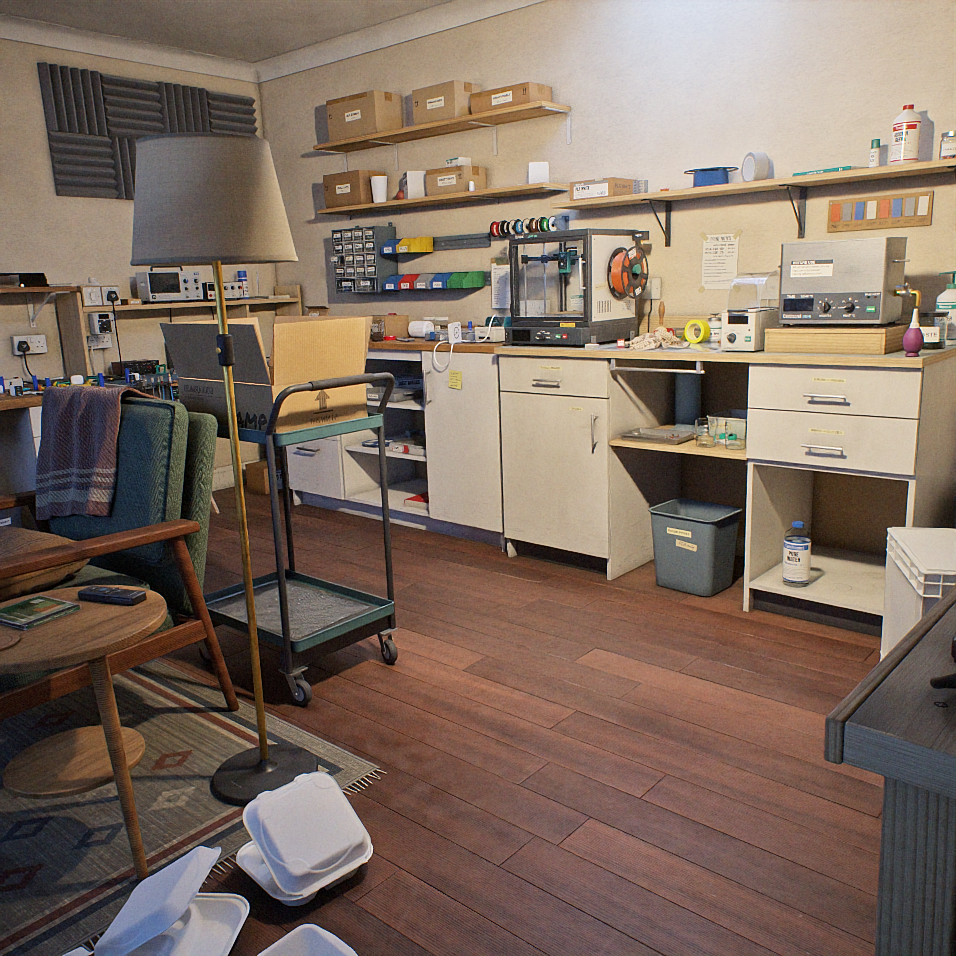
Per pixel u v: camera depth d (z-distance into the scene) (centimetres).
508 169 411.5
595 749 223.5
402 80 444.0
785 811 196.0
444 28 420.1
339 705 251.9
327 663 279.8
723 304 354.7
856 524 333.9
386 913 169.0
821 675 259.7
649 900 169.9
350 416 257.6
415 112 417.4
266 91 513.7
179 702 256.6
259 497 503.2
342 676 270.2
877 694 57.7
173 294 464.2
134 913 154.5
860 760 54.0
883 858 56.4
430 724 239.1
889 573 255.4
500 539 393.3
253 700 257.2
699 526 317.7
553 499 354.2
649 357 311.1
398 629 304.8
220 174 173.4
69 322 436.7
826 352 278.6
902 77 299.3
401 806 202.6
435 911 169.0
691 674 262.9
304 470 467.3
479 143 419.8
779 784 206.1
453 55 420.3
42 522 272.3
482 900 171.4
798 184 313.9
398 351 406.4
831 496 338.1
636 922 164.4
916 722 54.1
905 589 240.3
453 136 429.3
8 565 193.2
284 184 518.9
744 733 228.9
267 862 170.8
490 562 372.7
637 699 248.7
